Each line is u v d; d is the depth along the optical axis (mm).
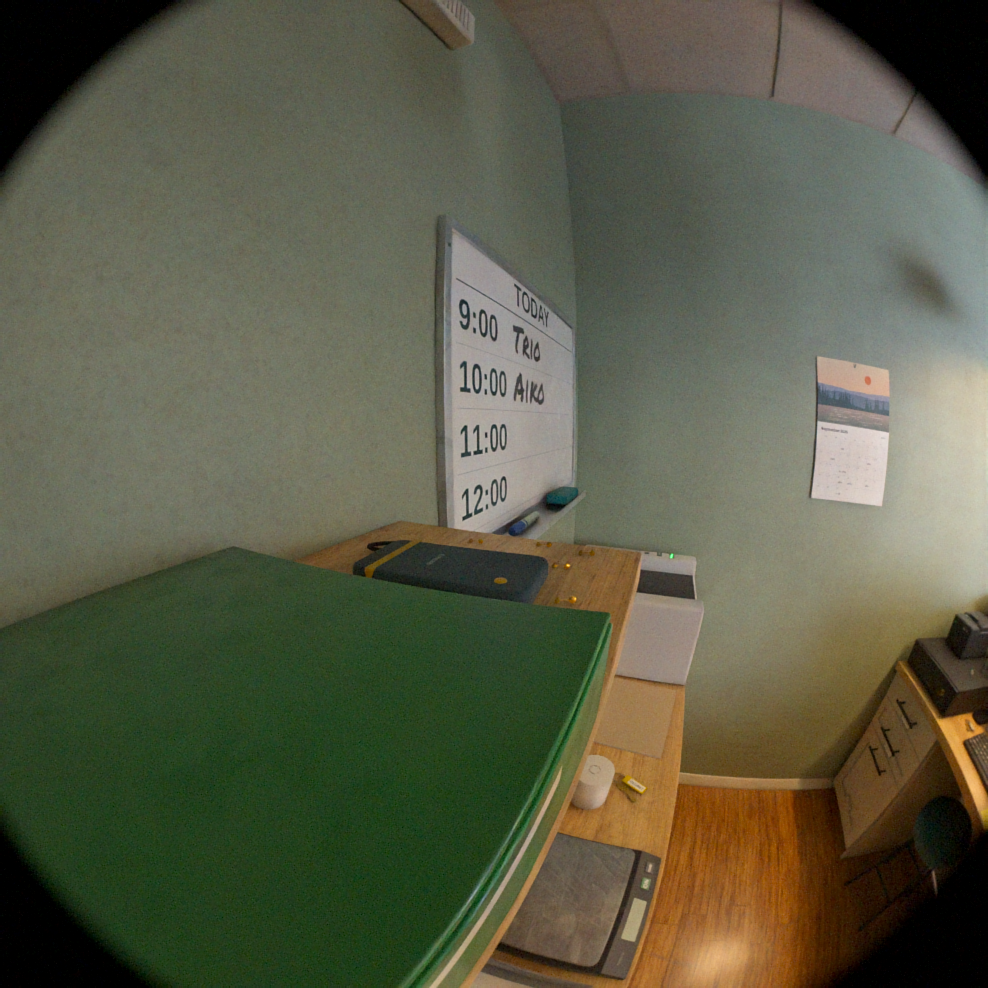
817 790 901
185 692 74
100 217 89
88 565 134
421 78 300
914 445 653
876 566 784
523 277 664
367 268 330
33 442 94
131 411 157
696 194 822
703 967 348
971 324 377
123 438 155
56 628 85
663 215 897
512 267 614
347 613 131
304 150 214
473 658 100
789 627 970
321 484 322
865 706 814
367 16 165
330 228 274
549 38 529
